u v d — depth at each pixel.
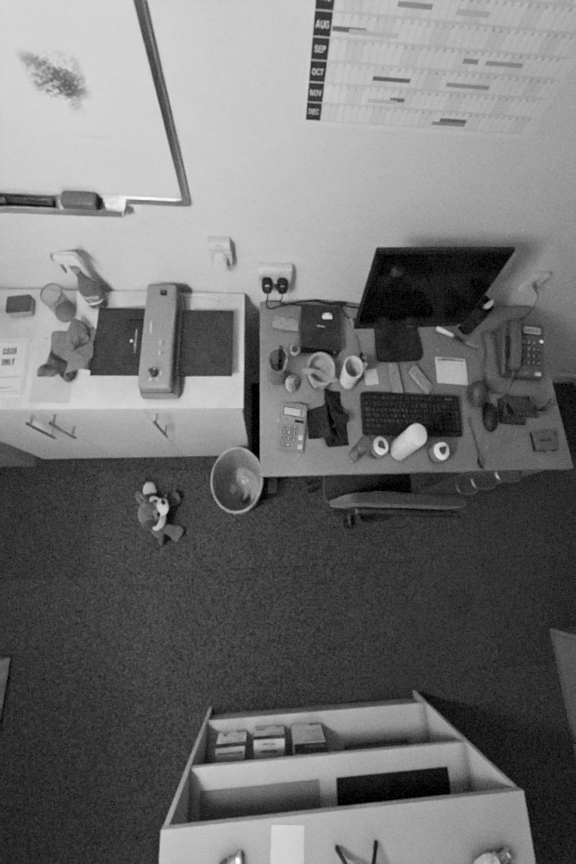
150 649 1.659
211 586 1.754
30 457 1.796
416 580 1.841
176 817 0.985
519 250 1.224
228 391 1.238
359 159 0.916
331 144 0.879
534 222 1.119
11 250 1.139
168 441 1.595
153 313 1.188
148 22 0.658
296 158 0.907
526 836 0.949
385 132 0.858
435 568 1.866
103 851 1.450
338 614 1.767
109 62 0.708
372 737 1.517
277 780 1.170
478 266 1.034
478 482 1.630
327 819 0.924
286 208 1.038
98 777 1.514
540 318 1.606
